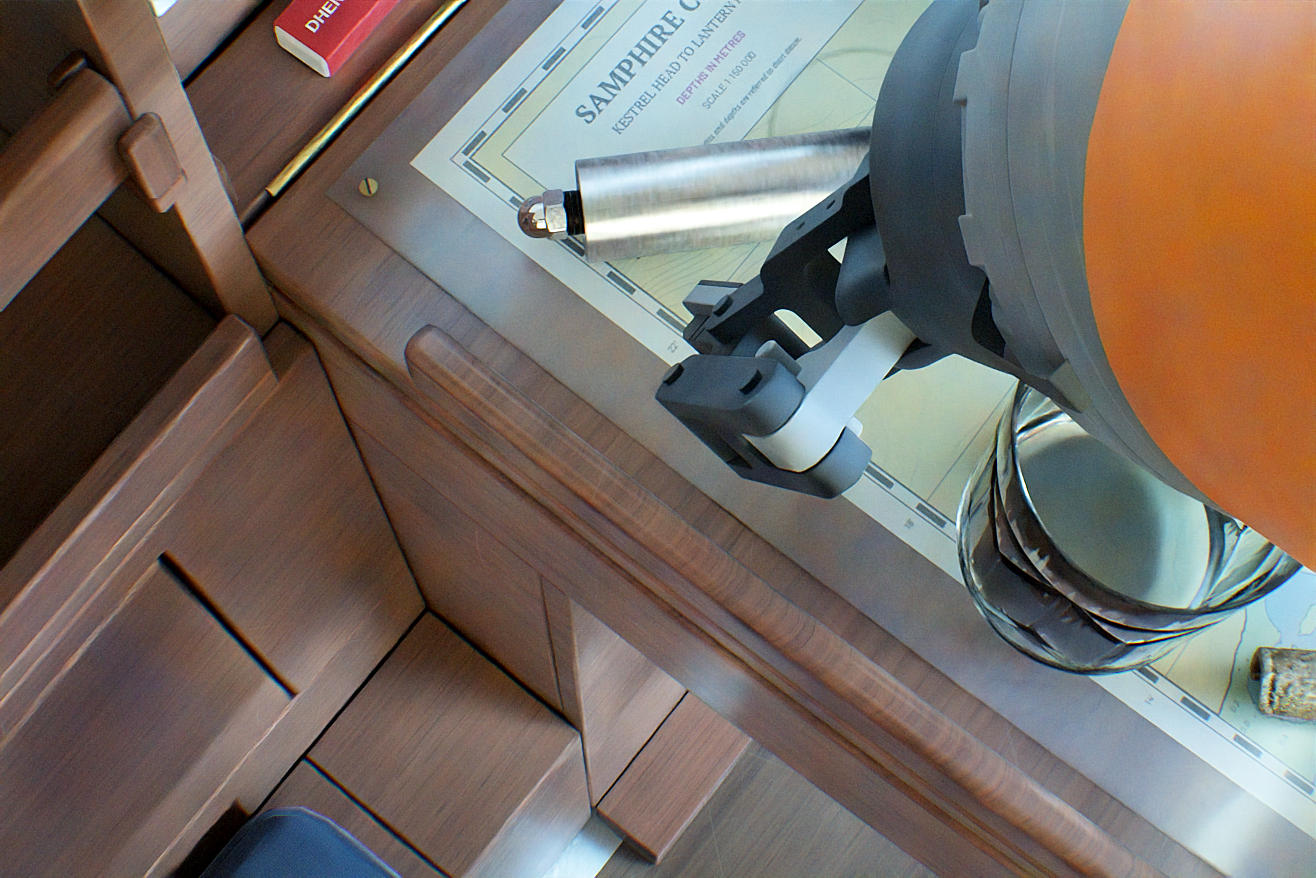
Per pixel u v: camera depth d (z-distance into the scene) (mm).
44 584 488
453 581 771
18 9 422
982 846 508
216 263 507
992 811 471
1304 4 136
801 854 1261
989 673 510
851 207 344
